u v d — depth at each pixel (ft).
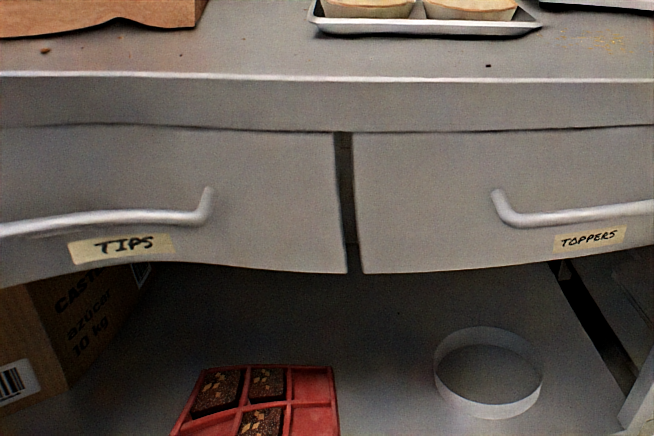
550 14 1.775
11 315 1.685
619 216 1.236
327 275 3.138
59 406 1.855
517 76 1.150
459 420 2.214
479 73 1.133
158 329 2.168
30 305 1.695
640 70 1.322
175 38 1.010
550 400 2.484
